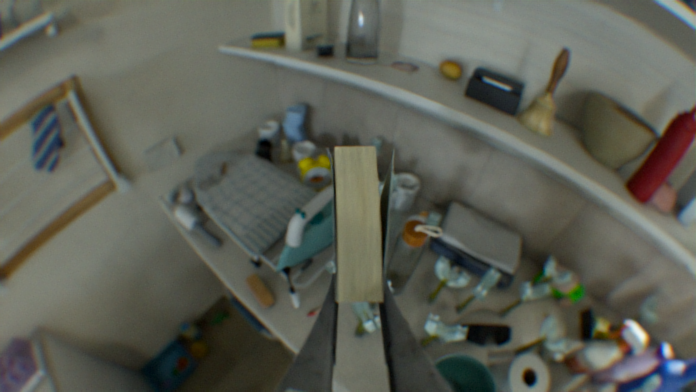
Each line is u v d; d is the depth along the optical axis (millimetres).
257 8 731
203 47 668
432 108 428
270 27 822
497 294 635
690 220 234
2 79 215
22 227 359
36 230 427
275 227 655
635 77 297
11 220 345
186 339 1238
